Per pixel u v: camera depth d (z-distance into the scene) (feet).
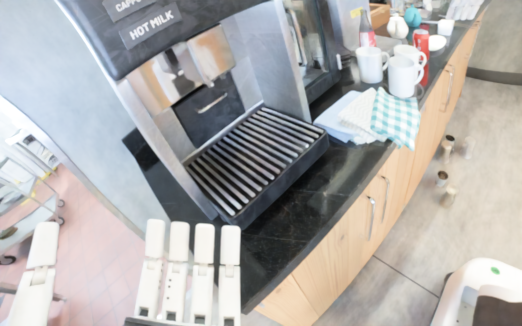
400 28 2.791
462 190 3.983
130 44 0.806
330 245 1.870
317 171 1.673
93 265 5.293
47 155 9.494
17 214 8.800
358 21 2.662
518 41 4.969
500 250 2.984
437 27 3.033
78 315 4.280
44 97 1.695
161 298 4.264
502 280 1.922
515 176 3.714
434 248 3.478
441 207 3.948
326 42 1.999
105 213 6.725
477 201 3.688
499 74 5.657
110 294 4.530
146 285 0.472
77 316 4.268
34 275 0.344
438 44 2.556
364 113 1.836
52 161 10.106
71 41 1.676
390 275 3.482
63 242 6.318
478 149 4.464
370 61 2.075
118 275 4.894
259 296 1.207
